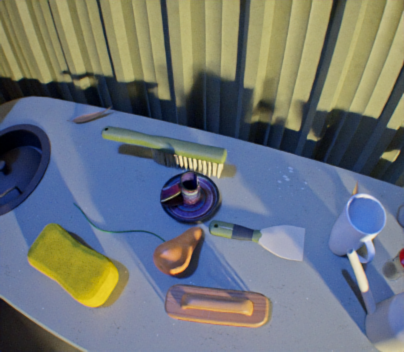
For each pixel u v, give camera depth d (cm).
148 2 63.1
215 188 65.9
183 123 91.6
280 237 59.8
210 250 59.2
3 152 83.4
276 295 53.4
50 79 97.7
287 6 53.7
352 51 55.5
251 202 65.5
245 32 61.7
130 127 79.1
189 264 57.6
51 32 79.1
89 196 66.7
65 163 72.5
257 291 54.1
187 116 89.0
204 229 61.9
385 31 48.5
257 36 60.0
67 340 47.9
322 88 64.8
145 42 73.9
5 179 72.4
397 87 57.0
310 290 53.6
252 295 49.3
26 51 89.3
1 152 82.8
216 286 54.9
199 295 47.0
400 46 49.3
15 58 94.1
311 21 54.3
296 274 55.7
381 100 62.3
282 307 51.9
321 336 47.9
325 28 54.4
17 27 80.3
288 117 78.5
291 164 71.4
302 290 53.7
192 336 49.2
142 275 56.2
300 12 53.7
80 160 72.9
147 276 56.1
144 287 54.7
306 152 83.3
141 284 55.1
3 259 56.6
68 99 105.0
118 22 69.0
